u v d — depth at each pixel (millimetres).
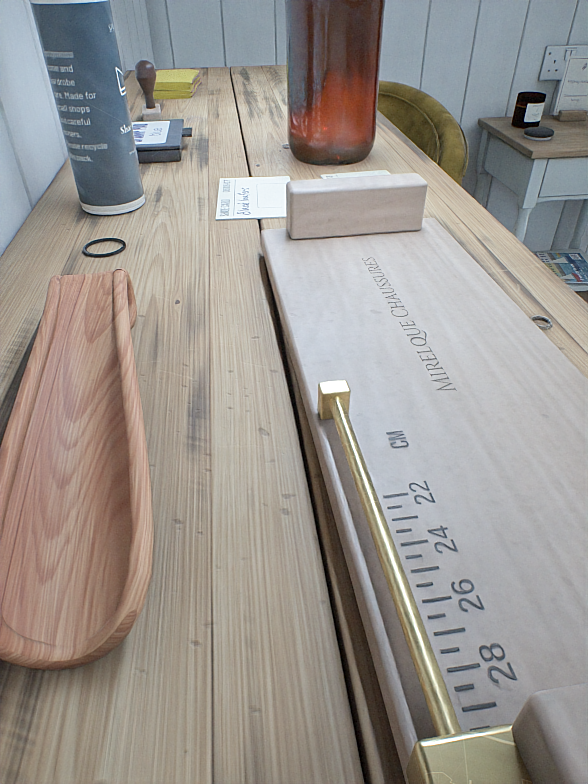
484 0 1489
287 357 291
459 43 1546
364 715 153
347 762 144
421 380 243
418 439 214
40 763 145
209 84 886
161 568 190
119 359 235
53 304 265
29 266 377
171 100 794
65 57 377
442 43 1541
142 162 556
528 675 144
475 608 159
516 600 161
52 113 552
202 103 775
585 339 297
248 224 429
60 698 158
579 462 203
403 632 144
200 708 155
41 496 195
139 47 1219
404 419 223
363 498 178
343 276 322
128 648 169
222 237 410
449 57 1565
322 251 349
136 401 214
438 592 163
